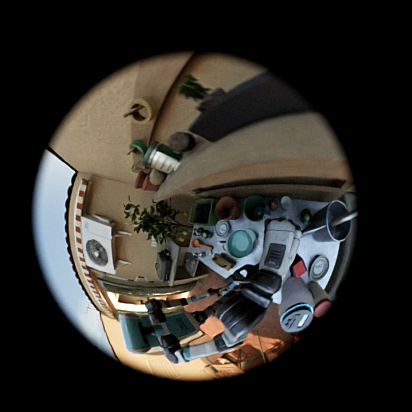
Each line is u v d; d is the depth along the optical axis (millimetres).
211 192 477
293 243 61
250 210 318
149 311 224
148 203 1110
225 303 79
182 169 140
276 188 189
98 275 501
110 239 618
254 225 319
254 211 328
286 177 169
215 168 65
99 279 419
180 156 169
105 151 182
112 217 799
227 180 73
